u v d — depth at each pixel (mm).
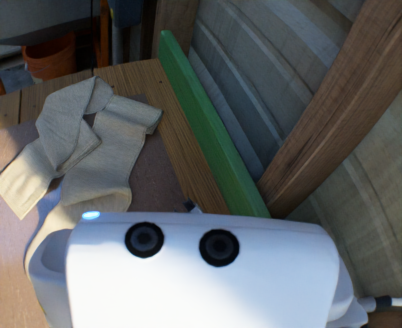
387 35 147
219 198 422
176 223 62
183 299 53
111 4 600
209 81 692
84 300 53
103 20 922
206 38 619
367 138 295
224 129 401
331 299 55
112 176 402
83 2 812
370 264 310
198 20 638
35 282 115
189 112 470
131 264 54
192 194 418
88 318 53
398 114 255
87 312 53
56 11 787
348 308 130
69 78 501
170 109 498
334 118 226
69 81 497
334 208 375
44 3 735
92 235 57
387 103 234
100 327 53
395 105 256
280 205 385
